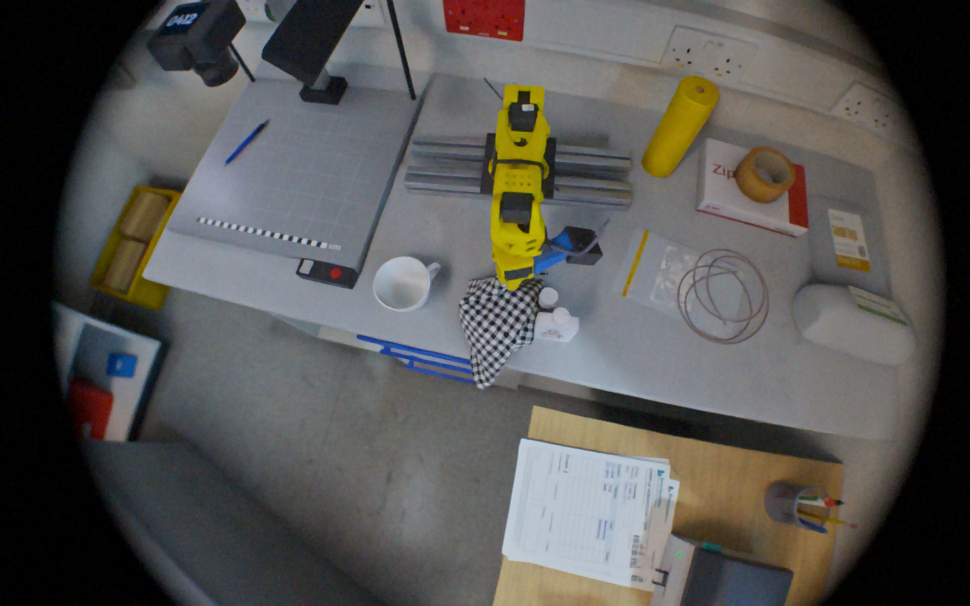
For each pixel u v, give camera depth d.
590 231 0.480
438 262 0.716
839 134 0.744
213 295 0.698
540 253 0.469
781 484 0.718
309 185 0.750
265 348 1.571
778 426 0.991
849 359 0.652
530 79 0.839
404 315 0.684
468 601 1.276
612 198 0.714
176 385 1.516
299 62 0.437
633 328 0.675
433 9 0.667
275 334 1.591
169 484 1.082
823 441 0.812
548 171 0.707
